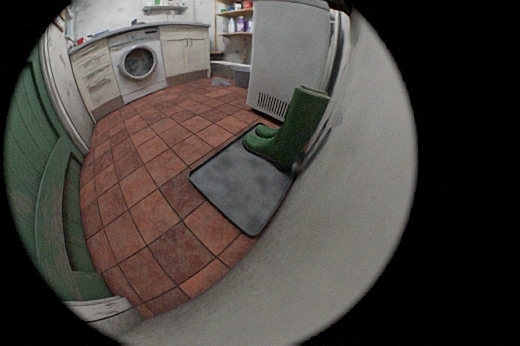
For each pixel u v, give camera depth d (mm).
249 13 658
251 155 507
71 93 403
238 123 690
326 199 106
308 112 246
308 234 95
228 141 579
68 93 353
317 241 69
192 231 313
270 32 341
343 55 144
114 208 342
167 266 232
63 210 180
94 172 458
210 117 743
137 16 636
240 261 234
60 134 292
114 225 297
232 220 314
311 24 159
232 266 236
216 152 500
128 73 872
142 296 141
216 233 308
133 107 999
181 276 214
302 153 500
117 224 302
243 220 327
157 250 264
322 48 214
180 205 370
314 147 363
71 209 233
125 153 546
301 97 243
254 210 346
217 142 577
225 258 255
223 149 528
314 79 352
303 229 115
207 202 378
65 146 329
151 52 885
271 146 438
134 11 534
